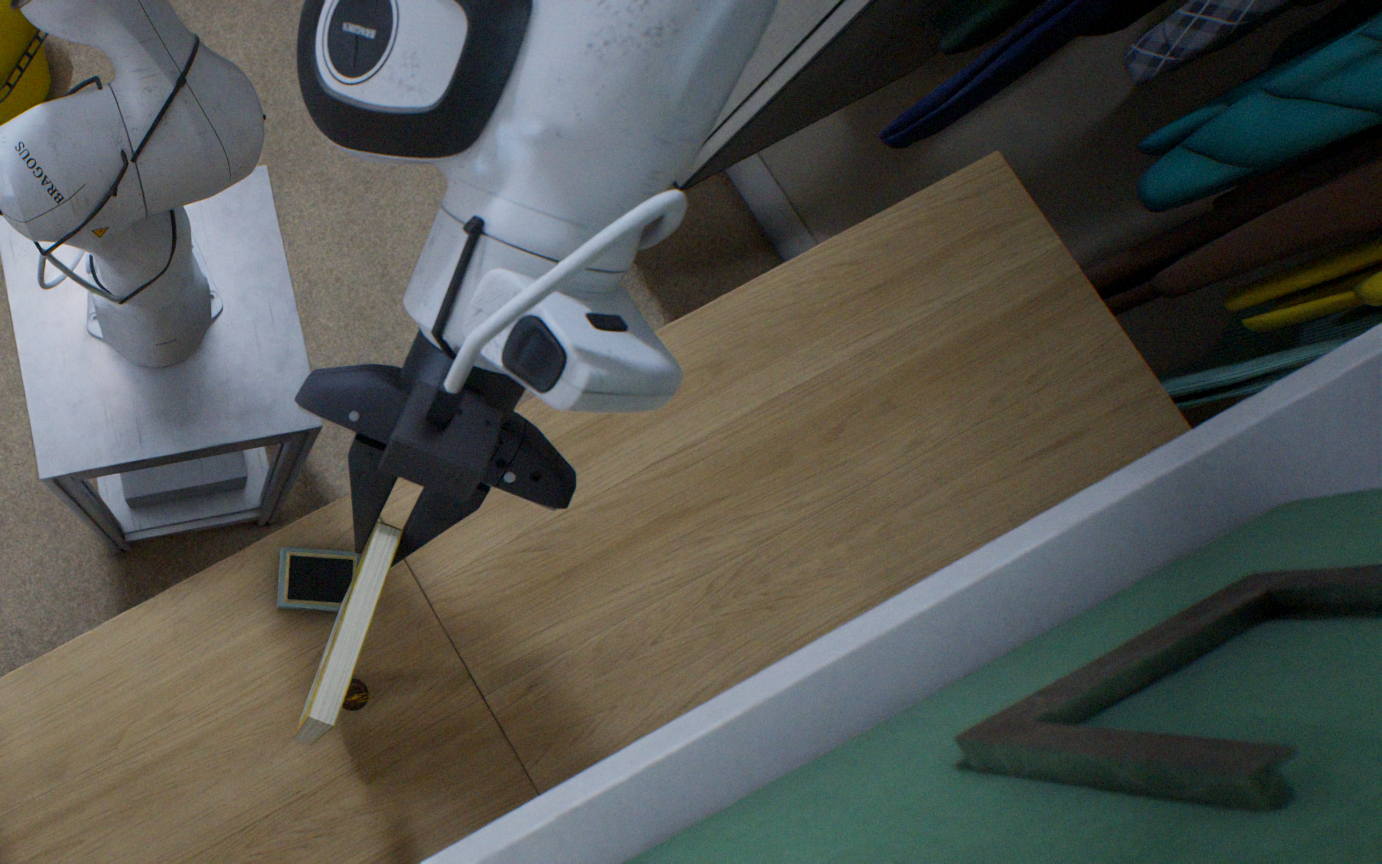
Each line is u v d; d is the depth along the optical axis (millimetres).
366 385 382
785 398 861
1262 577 199
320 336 1804
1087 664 200
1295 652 180
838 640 264
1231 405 1125
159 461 1004
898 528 846
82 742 818
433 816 811
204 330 984
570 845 246
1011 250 881
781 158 1725
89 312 986
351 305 1813
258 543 842
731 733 250
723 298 874
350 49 302
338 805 812
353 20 297
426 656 829
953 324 871
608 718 823
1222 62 1084
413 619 833
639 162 274
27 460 1770
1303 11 1002
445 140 297
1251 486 259
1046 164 1312
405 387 373
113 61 607
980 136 1376
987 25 928
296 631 832
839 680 252
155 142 616
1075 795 171
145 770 815
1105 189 1260
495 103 285
